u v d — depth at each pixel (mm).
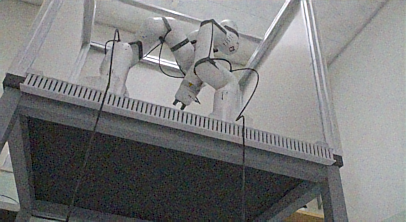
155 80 2160
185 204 1448
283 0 2850
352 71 2985
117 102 969
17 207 1620
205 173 1231
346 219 1020
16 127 1012
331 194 1054
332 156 1084
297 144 1070
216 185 1295
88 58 2106
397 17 2621
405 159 2228
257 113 1933
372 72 2737
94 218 1558
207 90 2236
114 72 1135
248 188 1292
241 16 3003
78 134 1102
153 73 2186
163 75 2200
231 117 1105
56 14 1155
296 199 1227
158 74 2193
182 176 1262
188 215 1536
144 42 1382
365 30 2955
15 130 1025
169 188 1346
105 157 1201
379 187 2377
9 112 906
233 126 1042
